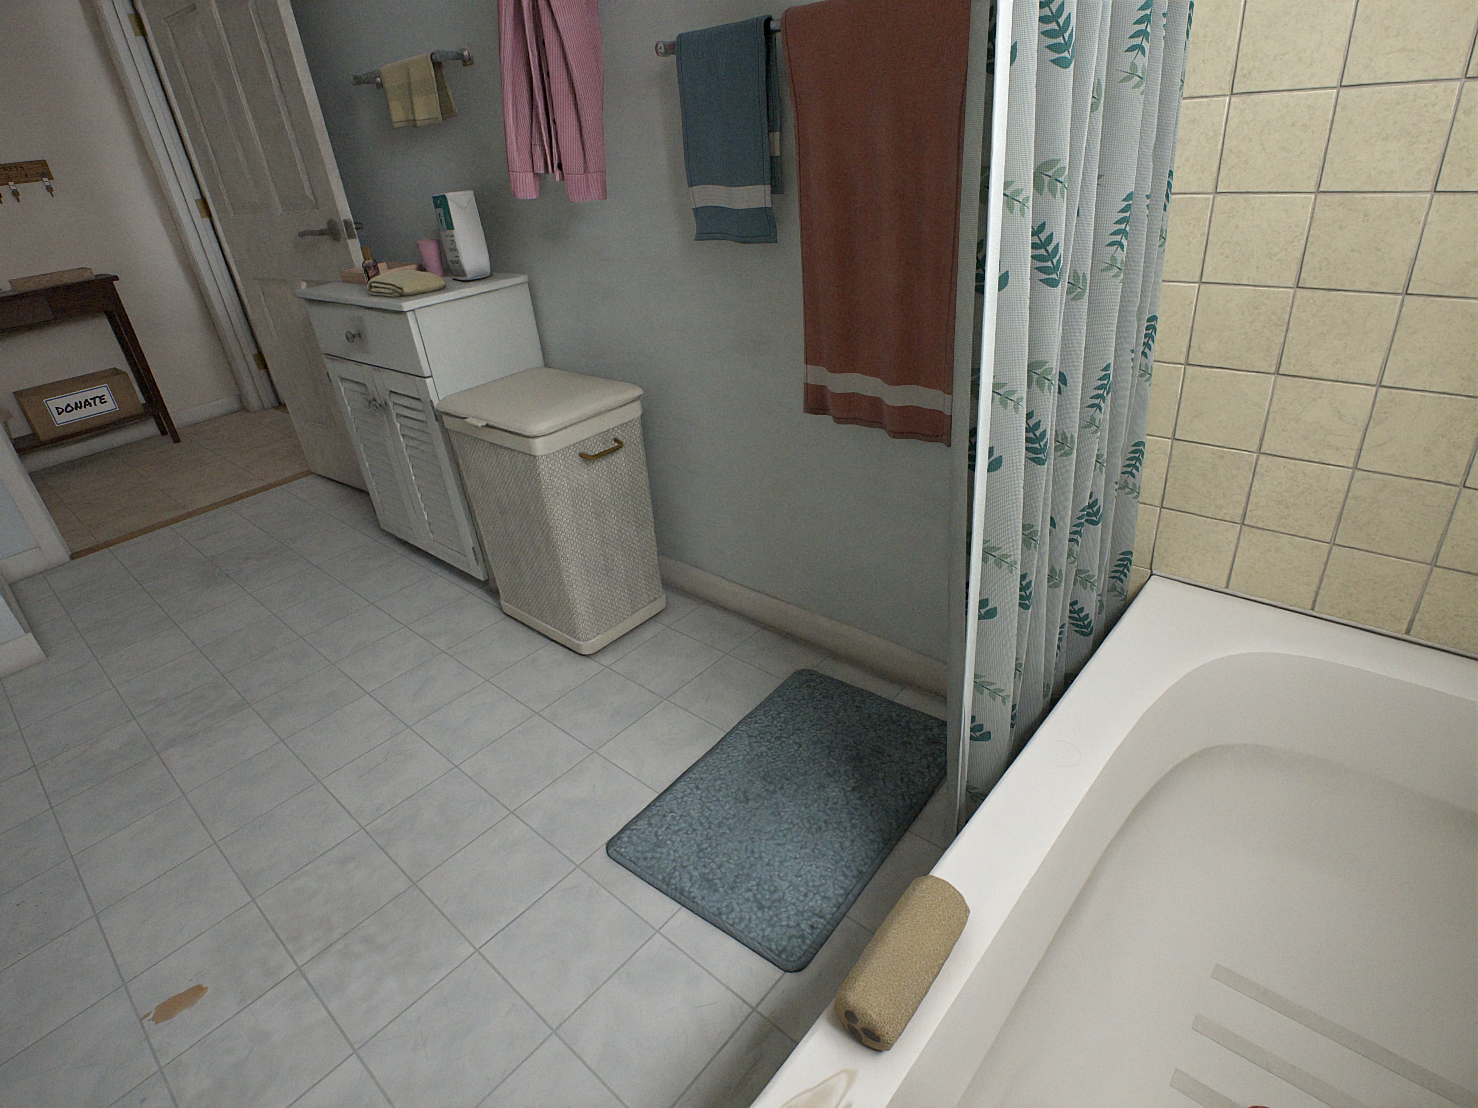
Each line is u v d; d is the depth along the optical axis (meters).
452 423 1.816
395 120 1.980
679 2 1.391
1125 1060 0.926
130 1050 1.119
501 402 1.733
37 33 3.279
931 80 1.069
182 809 1.556
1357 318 0.932
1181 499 1.161
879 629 1.712
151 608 2.324
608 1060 1.056
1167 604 1.157
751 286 1.554
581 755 1.597
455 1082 1.047
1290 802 1.103
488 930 1.253
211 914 1.324
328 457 3.050
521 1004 1.138
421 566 2.405
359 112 2.256
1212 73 0.928
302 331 2.738
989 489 0.812
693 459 1.895
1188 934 1.058
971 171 0.671
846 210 1.247
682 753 1.576
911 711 1.610
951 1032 0.685
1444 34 0.784
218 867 1.415
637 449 1.822
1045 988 0.887
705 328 1.686
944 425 1.293
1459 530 0.949
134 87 3.463
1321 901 1.070
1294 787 1.095
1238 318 1.017
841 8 1.114
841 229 1.261
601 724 1.677
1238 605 1.138
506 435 1.670
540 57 1.465
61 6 3.313
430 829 1.455
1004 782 0.884
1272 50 0.882
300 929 1.283
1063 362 0.869
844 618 1.771
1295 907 1.073
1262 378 1.026
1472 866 0.978
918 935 0.665
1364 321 0.929
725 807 1.421
